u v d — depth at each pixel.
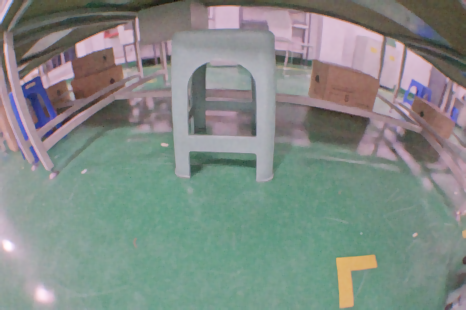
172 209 0.516
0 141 0.726
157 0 0.829
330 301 0.282
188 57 0.402
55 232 0.398
